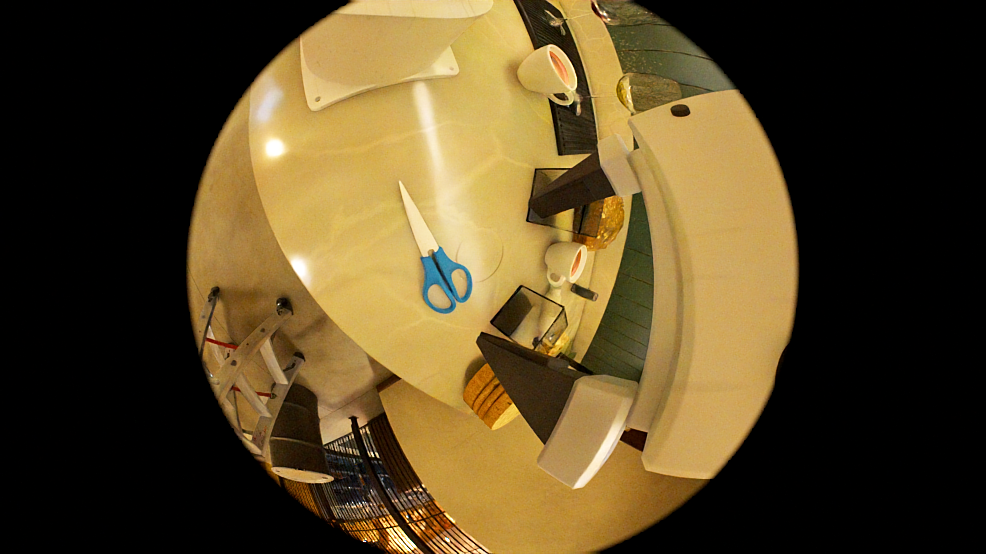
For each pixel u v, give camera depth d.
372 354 0.136
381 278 0.126
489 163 0.154
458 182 0.142
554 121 0.184
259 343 0.224
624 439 0.409
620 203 0.266
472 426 0.818
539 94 0.152
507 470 0.536
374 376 1.051
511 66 0.110
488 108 0.125
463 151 0.132
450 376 0.231
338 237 0.092
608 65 0.143
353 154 0.078
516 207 0.201
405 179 0.112
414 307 0.156
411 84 0.075
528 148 0.178
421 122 0.098
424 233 0.135
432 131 0.107
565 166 0.241
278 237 0.057
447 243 0.158
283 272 0.479
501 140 0.151
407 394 1.038
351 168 0.081
